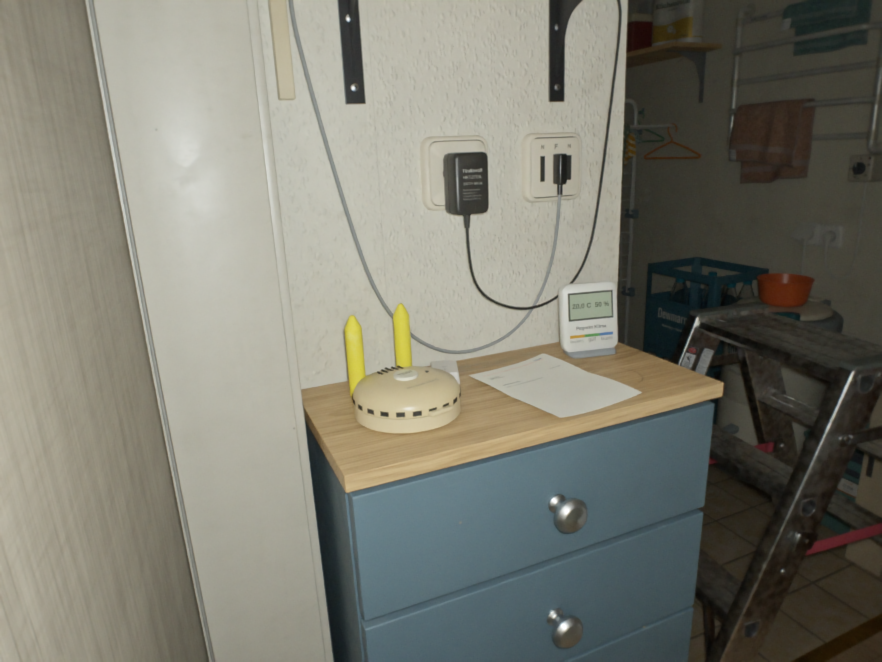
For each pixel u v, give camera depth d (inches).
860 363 39.92
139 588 12.88
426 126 26.12
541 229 29.68
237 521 21.30
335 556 23.85
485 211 26.22
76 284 11.34
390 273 27.15
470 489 21.09
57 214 10.68
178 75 17.22
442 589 21.72
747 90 89.43
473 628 22.79
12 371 7.58
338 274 26.21
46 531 7.94
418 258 27.50
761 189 89.95
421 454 19.96
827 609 59.20
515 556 22.71
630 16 96.40
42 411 8.48
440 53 25.57
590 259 31.29
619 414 22.80
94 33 16.23
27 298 8.52
